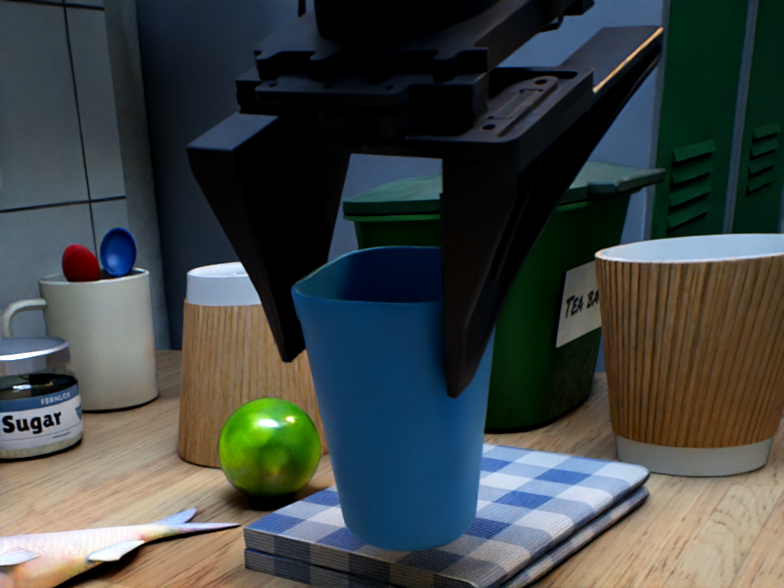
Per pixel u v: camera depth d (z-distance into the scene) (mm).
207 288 600
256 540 462
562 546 448
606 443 611
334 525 459
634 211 777
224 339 600
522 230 333
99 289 739
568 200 582
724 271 497
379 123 293
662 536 473
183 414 635
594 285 652
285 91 305
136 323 760
